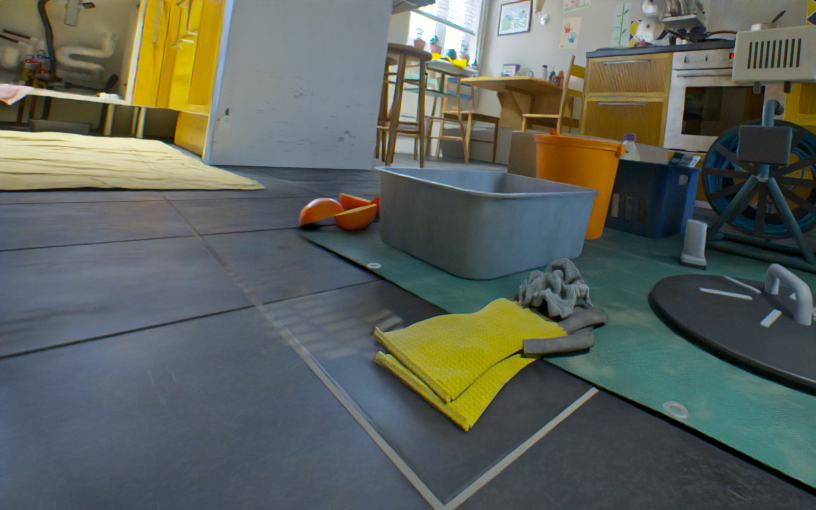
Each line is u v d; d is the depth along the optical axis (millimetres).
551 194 596
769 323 415
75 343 301
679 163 1032
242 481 202
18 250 457
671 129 2291
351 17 1682
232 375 283
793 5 2476
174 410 244
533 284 430
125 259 467
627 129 2473
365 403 270
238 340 327
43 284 383
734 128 939
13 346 286
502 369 319
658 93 2365
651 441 265
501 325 376
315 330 357
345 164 1705
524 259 582
